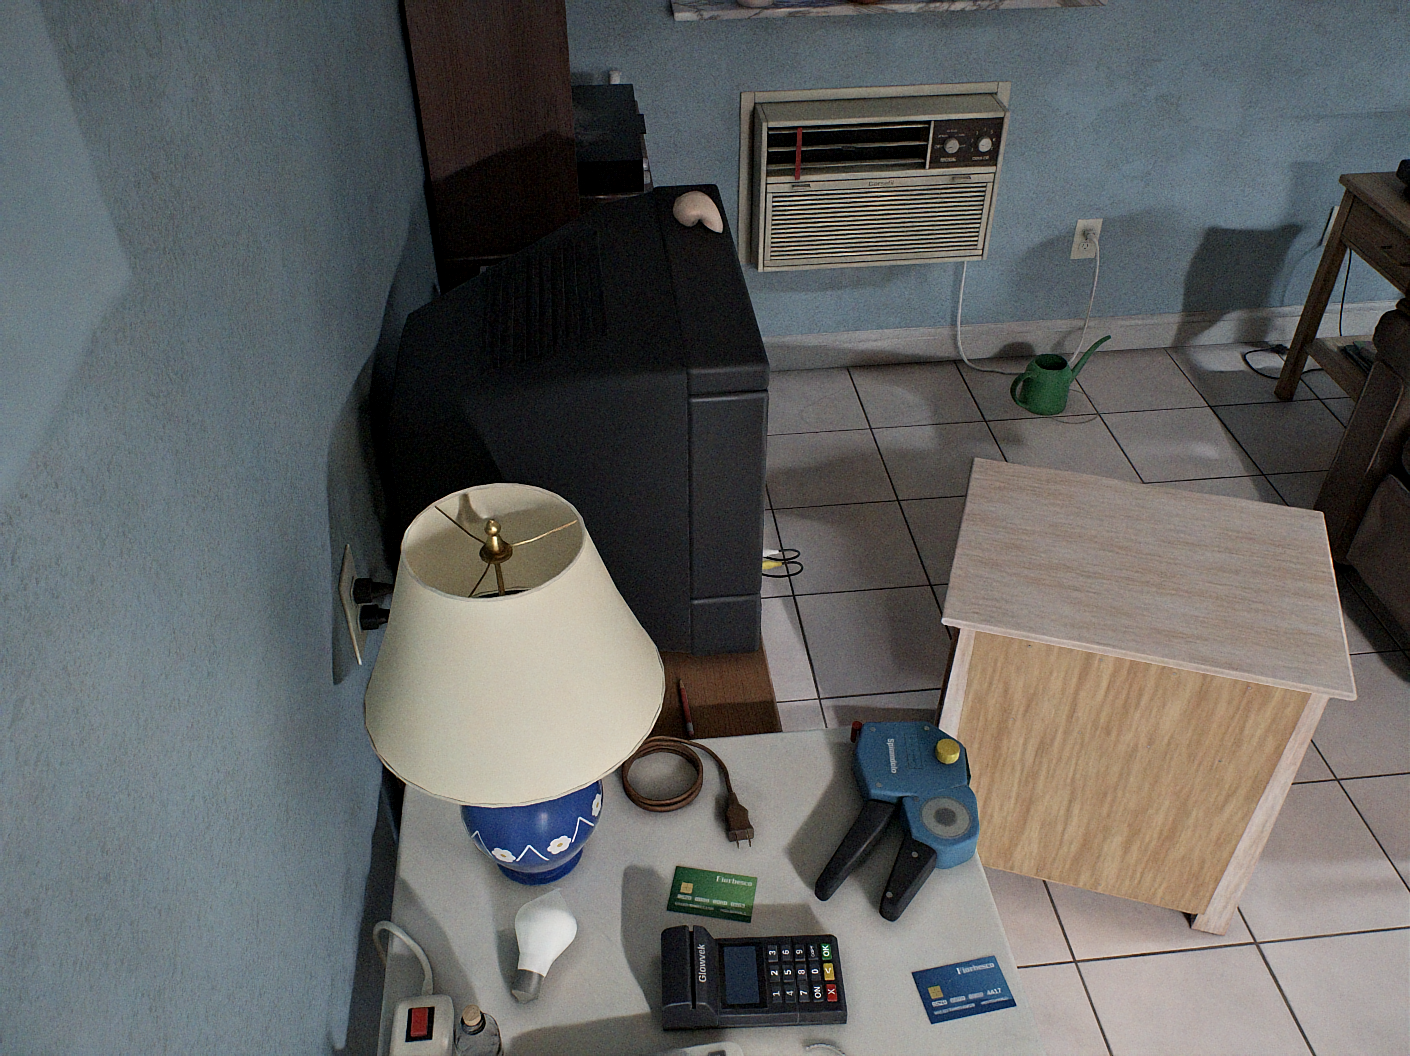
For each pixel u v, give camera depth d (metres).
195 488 0.823
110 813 0.649
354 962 1.191
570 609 0.976
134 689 0.693
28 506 0.581
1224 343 3.499
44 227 0.620
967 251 3.090
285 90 1.164
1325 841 2.158
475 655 0.960
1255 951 1.990
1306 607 1.751
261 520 0.977
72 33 0.672
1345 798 2.231
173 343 0.800
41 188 0.619
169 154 0.818
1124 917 2.040
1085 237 3.219
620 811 1.305
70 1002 0.587
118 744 0.665
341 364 1.334
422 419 1.361
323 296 1.267
